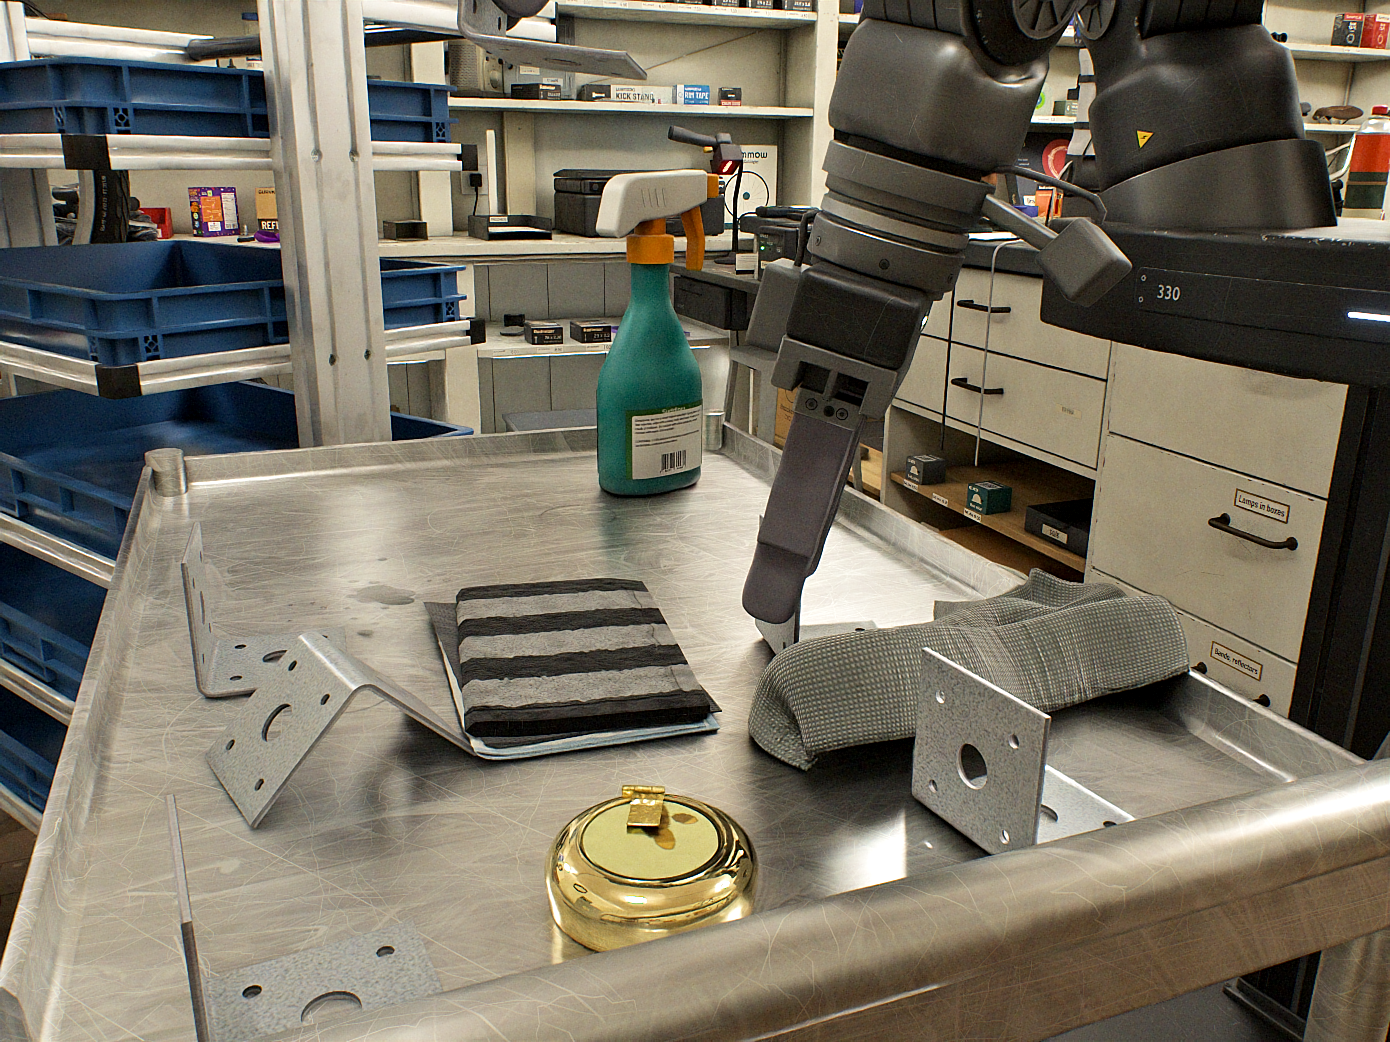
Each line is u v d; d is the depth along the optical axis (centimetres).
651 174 76.0
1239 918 34.9
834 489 47.1
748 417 338.8
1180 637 49.4
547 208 354.3
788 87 369.0
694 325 352.9
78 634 133.3
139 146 91.8
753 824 40.8
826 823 40.9
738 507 78.4
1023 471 264.6
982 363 223.5
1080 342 196.5
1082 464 200.7
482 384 362.2
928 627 45.0
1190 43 77.8
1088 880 23.6
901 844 39.6
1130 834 24.7
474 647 52.2
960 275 227.5
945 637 45.2
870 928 21.8
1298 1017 103.8
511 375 364.9
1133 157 78.7
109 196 171.7
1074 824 40.5
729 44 361.2
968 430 230.9
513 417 346.1
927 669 40.1
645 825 36.7
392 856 38.7
